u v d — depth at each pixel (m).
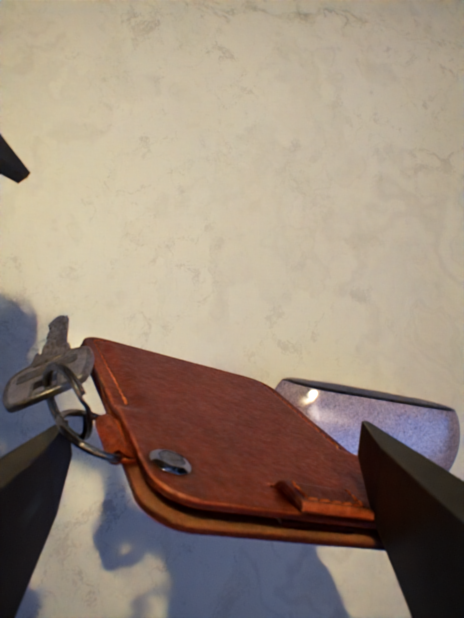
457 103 0.339
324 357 0.274
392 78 0.331
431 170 0.321
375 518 0.111
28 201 0.256
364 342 0.282
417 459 0.102
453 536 0.082
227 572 0.237
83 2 0.290
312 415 0.223
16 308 0.243
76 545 0.225
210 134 0.289
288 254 0.283
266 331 0.270
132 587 0.226
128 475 0.103
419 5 0.352
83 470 0.233
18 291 0.245
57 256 0.253
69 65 0.279
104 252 0.259
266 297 0.274
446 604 0.085
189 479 0.099
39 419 0.234
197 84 0.295
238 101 0.299
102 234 0.261
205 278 0.269
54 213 0.258
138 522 0.233
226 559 0.239
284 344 0.270
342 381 0.273
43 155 0.263
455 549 0.082
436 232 0.311
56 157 0.265
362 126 0.316
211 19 0.308
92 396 0.241
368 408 0.228
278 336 0.271
